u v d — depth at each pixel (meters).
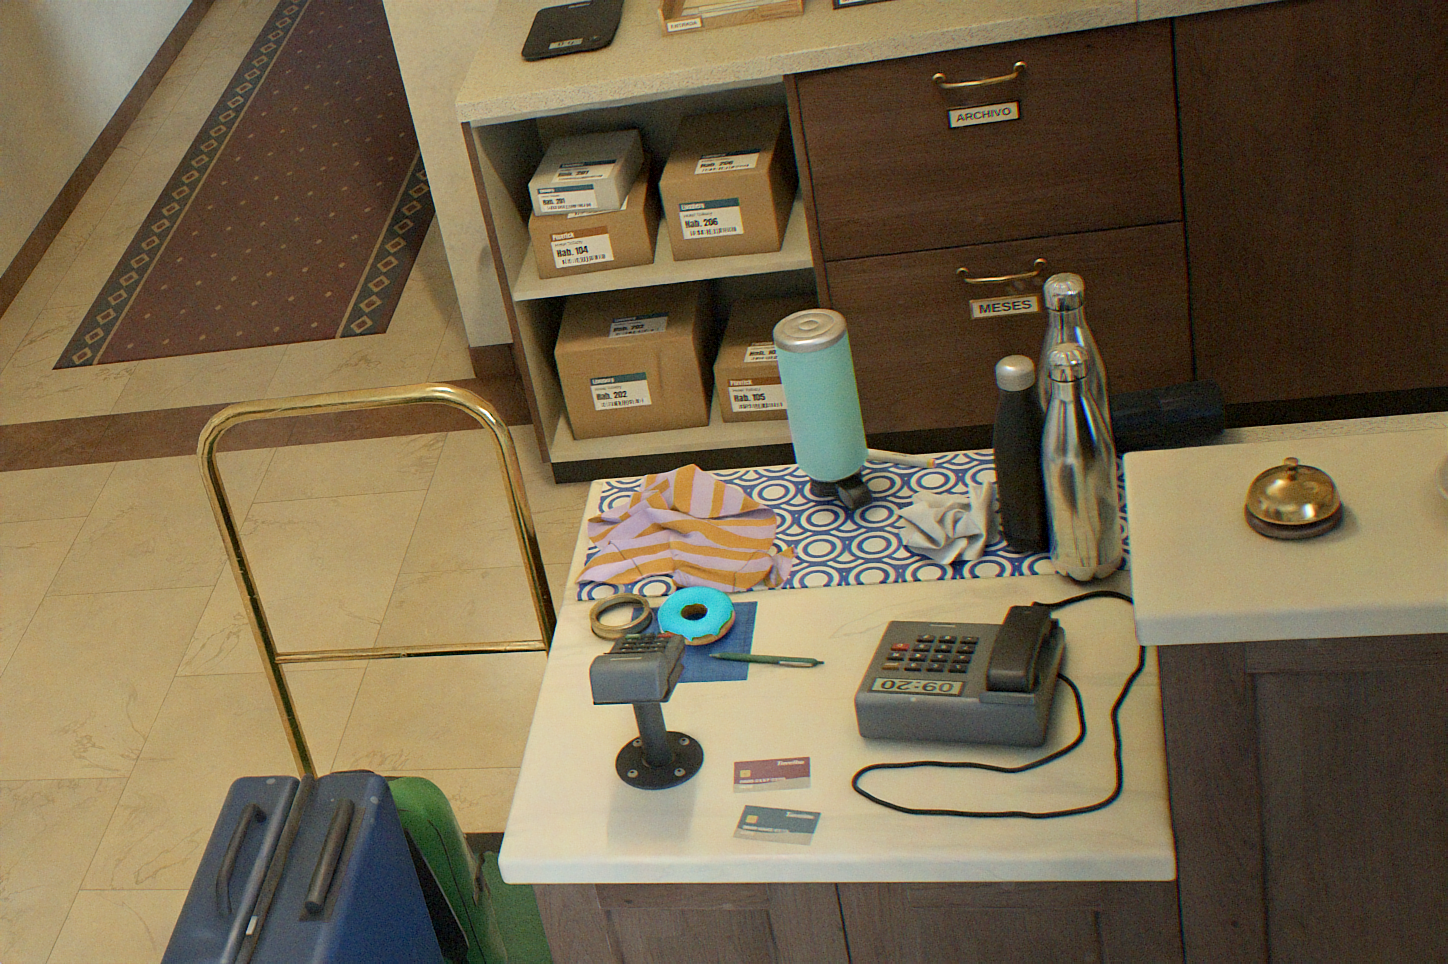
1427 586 2.057
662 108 4.509
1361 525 2.153
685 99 4.483
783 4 3.967
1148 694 2.504
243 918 2.697
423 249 5.674
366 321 5.433
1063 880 2.362
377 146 6.284
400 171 6.099
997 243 3.956
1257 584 2.127
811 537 2.922
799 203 4.280
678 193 4.148
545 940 3.270
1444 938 2.308
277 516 4.819
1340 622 2.078
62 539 5.007
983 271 3.994
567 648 2.886
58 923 3.915
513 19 4.356
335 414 5.110
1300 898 2.336
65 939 3.874
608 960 2.688
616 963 2.689
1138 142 3.777
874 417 4.228
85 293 6.056
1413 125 3.627
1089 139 3.799
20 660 4.648
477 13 4.554
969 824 2.421
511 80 4.111
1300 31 3.595
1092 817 2.377
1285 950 2.384
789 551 2.896
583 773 2.676
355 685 4.234
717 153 4.176
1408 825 2.243
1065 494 2.623
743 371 4.321
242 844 2.755
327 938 2.625
